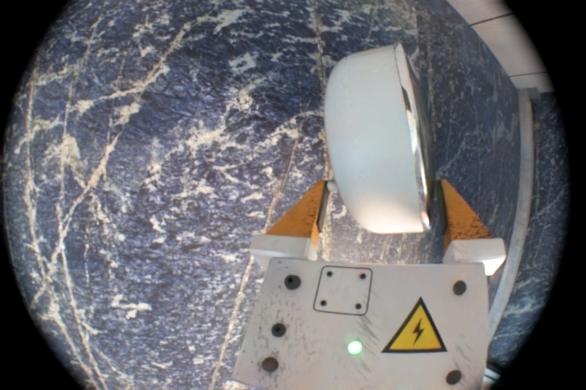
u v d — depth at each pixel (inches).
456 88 12.05
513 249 17.93
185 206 7.17
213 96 7.23
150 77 6.42
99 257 6.14
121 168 6.34
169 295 7.08
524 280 16.35
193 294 7.38
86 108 5.69
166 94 6.68
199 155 7.23
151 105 6.54
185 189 7.14
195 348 7.44
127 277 6.53
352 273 3.82
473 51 13.37
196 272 7.39
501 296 17.90
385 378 2.52
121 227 6.43
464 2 11.34
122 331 6.40
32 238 5.02
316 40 8.37
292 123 8.25
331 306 3.54
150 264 6.82
